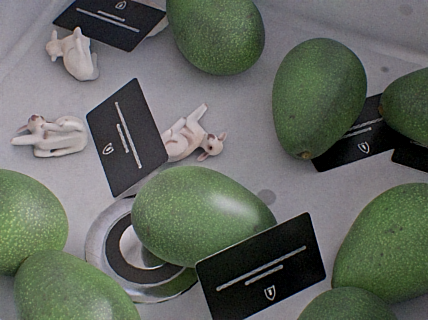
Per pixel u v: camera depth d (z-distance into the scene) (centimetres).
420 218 50.4
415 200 51.2
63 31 70.2
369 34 68.4
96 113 63.9
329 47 59.9
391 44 68.1
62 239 53.9
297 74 58.9
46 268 49.5
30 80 66.9
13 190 52.4
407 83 59.6
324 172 61.0
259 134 63.3
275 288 54.3
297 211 59.0
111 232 58.1
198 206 51.9
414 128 59.4
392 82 61.0
